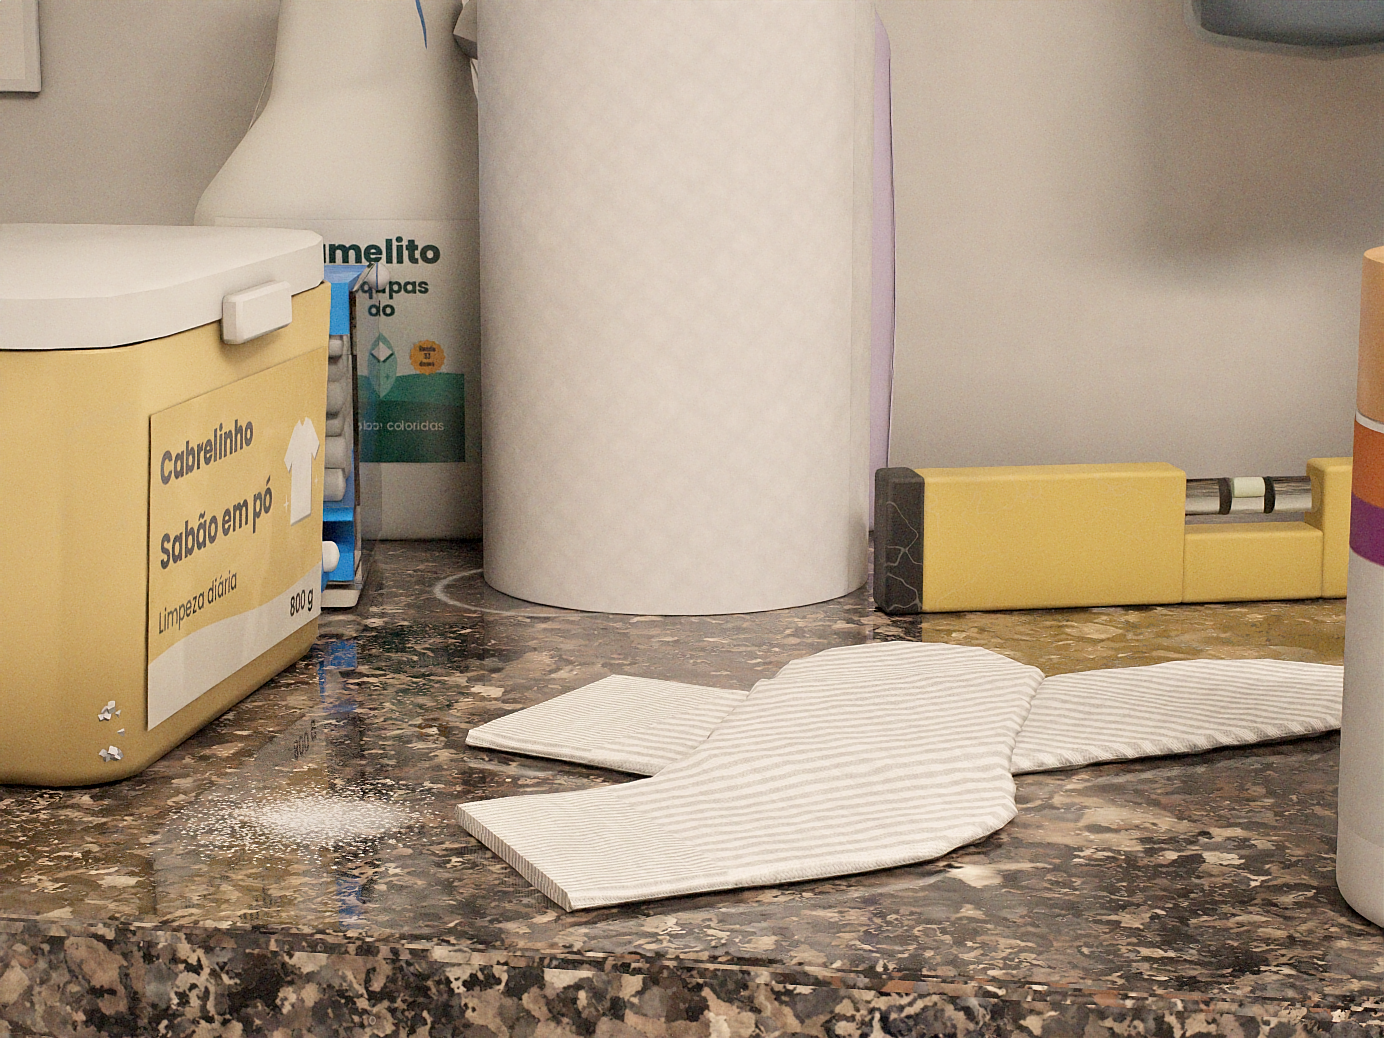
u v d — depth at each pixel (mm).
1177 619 871
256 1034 591
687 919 594
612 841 631
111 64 1134
